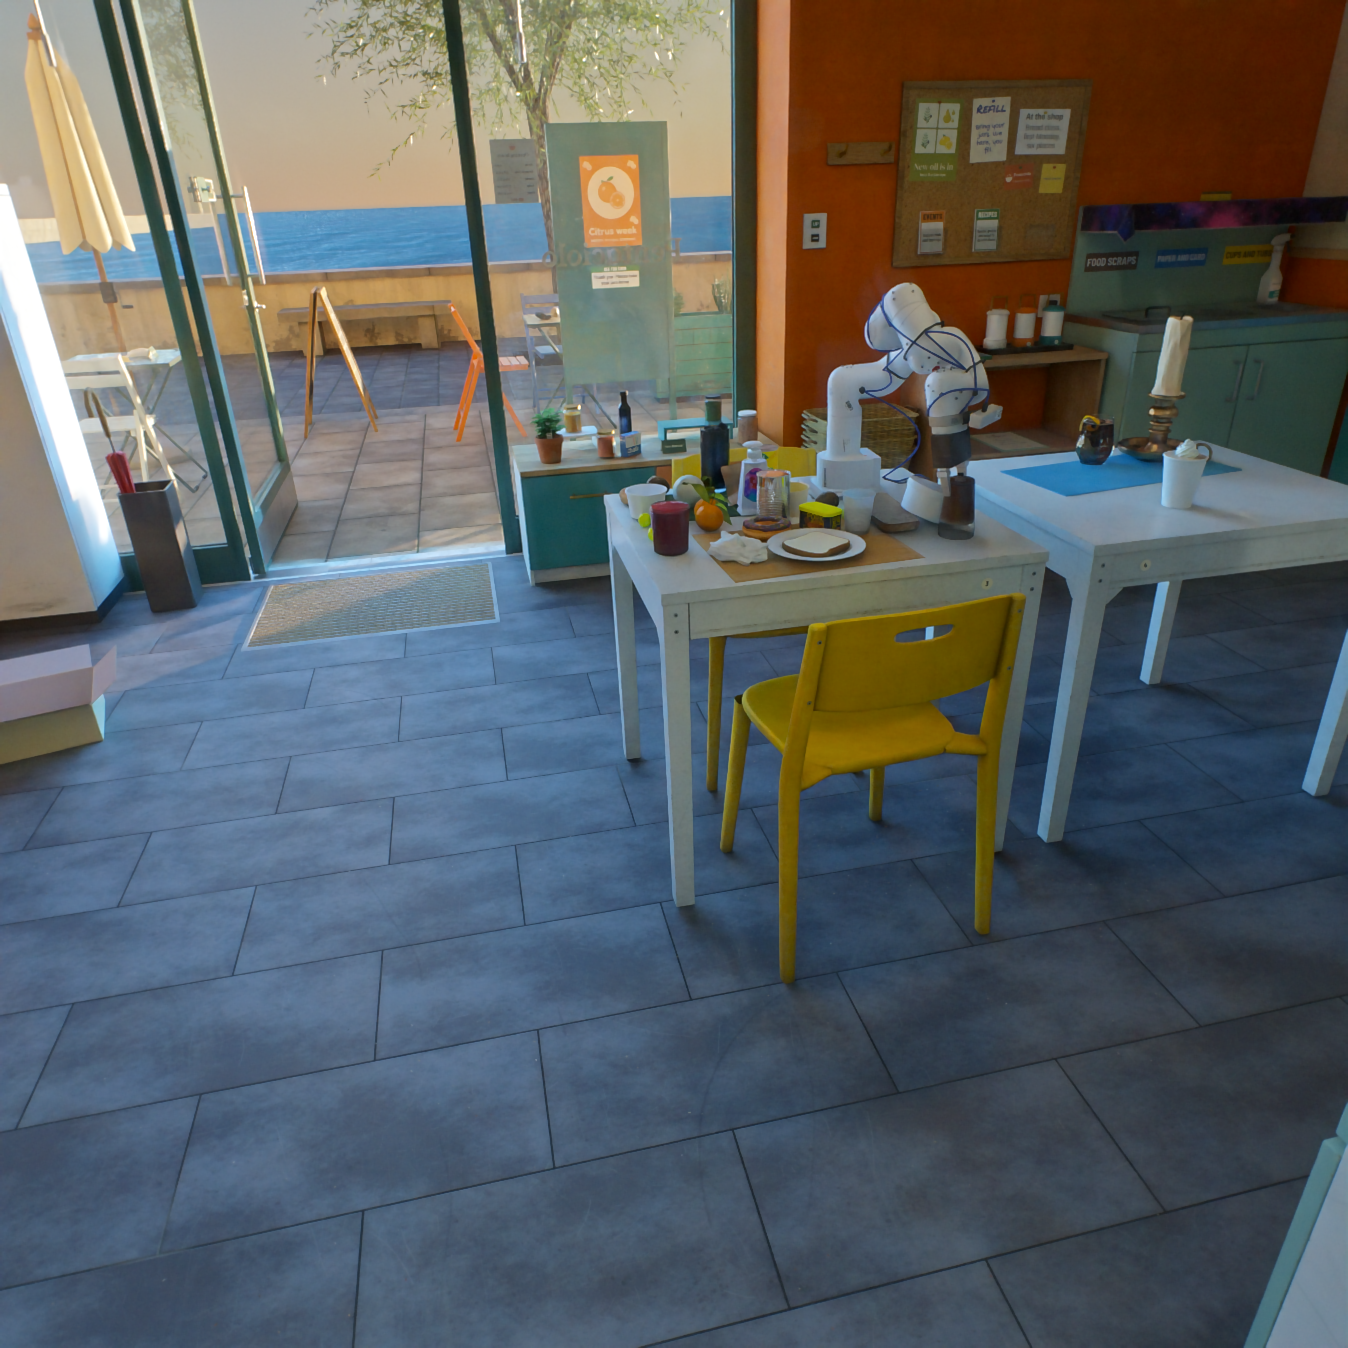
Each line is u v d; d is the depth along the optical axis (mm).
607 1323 1345
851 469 2290
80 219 5442
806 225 3611
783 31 3393
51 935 2112
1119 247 3902
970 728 2793
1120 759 2617
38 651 3504
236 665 3342
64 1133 1653
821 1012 1843
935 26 3433
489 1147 1602
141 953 2051
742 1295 1374
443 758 2735
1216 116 3787
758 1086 1695
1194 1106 1630
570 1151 1591
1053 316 3765
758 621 1862
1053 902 2105
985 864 1950
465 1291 1391
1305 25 3714
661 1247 1440
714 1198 1508
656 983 1925
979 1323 1330
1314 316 3698
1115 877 2174
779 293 3777
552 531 3842
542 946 2031
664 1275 1403
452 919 2117
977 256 3796
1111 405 3775
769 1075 1715
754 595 1836
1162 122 3751
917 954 1975
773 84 3555
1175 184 3867
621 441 3850
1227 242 3994
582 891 2189
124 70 3286
